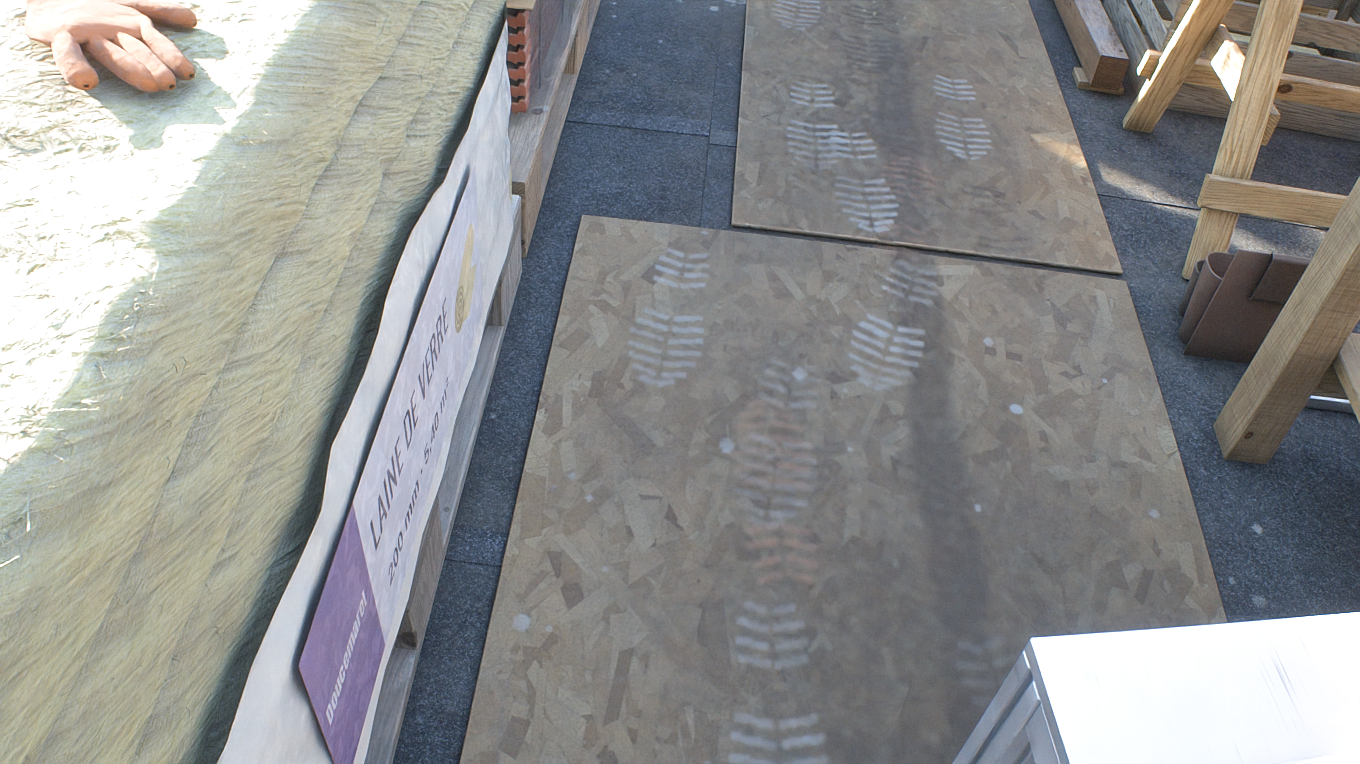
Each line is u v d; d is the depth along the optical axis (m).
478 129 1.204
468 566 1.306
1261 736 0.686
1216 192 1.712
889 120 2.057
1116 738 0.680
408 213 1.033
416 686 1.190
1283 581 1.380
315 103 0.746
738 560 1.333
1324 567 1.401
